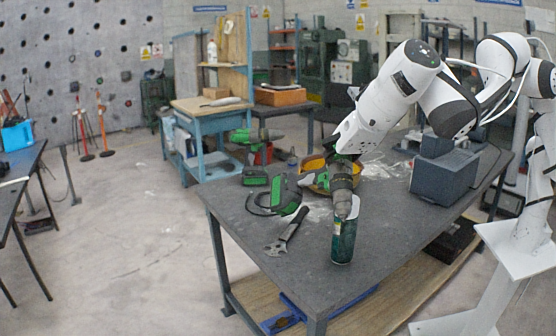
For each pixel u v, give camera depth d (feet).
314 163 4.201
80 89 14.212
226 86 8.728
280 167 4.571
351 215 2.301
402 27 12.647
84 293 4.733
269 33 19.804
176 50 10.455
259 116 8.127
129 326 4.187
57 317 3.907
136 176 10.389
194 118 7.002
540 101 1.927
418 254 5.075
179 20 16.375
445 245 4.680
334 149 2.196
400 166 4.463
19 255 5.319
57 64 12.925
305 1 17.907
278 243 2.782
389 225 3.000
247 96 7.736
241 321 4.589
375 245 2.702
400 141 5.611
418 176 3.477
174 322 4.449
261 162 8.578
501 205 6.694
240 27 7.313
